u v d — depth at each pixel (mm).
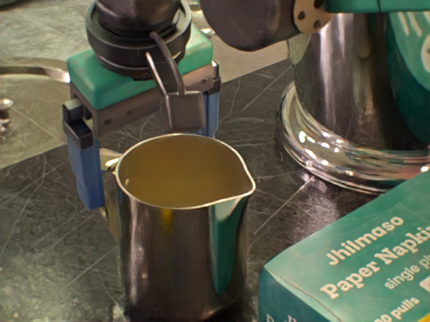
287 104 792
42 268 665
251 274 663
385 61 669
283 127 773
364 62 676
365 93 693
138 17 513
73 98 572
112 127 562
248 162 768
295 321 571
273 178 751
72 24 1274
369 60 673
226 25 435
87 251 680
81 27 1268
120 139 792
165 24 532
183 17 547
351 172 726
